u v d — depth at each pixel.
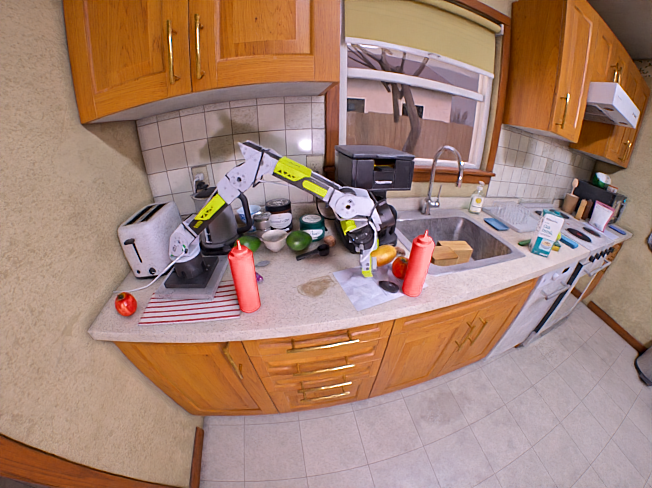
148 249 0.558
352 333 0.629
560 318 1.143
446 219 1.050
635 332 0.904
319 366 0.686
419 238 0.502
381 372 0.808
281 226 0.852
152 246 0.564
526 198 1.256
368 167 0.599
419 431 0.886
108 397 0.391
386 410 1.013
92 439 0.280
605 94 0.505
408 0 0.605
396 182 0.637
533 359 1.126
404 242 0.814
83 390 0.317
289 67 0.461
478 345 0.939
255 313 0.518
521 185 1.186
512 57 0.725
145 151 0.714
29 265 0.246
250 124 0.774
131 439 0.406
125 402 0.449
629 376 0.730
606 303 1.222
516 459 0.630
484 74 0.803
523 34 0.609
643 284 0.881
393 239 0.756
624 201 0.999
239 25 0.376
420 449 0.801
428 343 0.765
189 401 0.730
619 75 0.497
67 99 0.308
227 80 0.445
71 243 0.377
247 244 0.703
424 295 0.571
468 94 0.897
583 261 0.791
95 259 0.467
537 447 0.641
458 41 0.715
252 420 0.949
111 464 0.294
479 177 1.085
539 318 1.036
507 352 1.226
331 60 0.468
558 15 0.415
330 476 0.718
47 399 0.214
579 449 0.536
